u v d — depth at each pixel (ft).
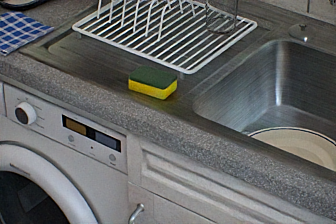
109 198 7.064
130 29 7.342
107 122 6.657
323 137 6.969
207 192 6.292
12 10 7.578
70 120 6.890
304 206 5.736
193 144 6.088
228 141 6.093
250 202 6.102
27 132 7.321
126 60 6.957
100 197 7.127
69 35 7.267
